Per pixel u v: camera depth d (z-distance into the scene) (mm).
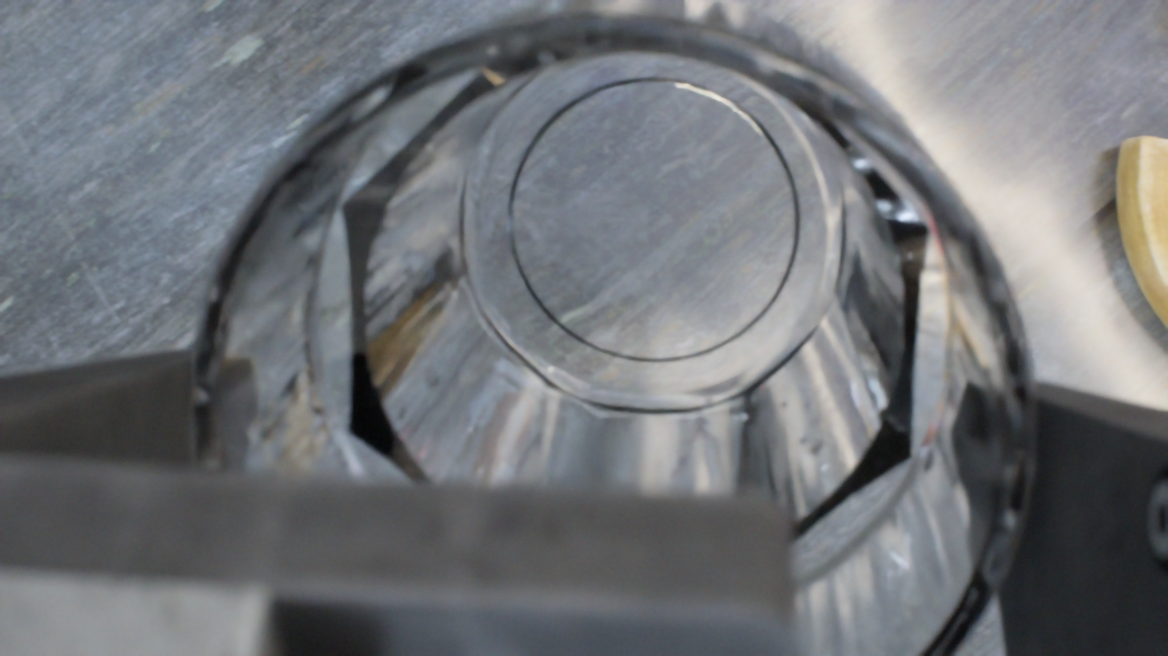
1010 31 521
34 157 519
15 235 518
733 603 73
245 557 74
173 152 519
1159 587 117
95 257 517
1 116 519
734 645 74
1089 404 147
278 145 519
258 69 520
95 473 77
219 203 518
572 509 76
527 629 74
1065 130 519
